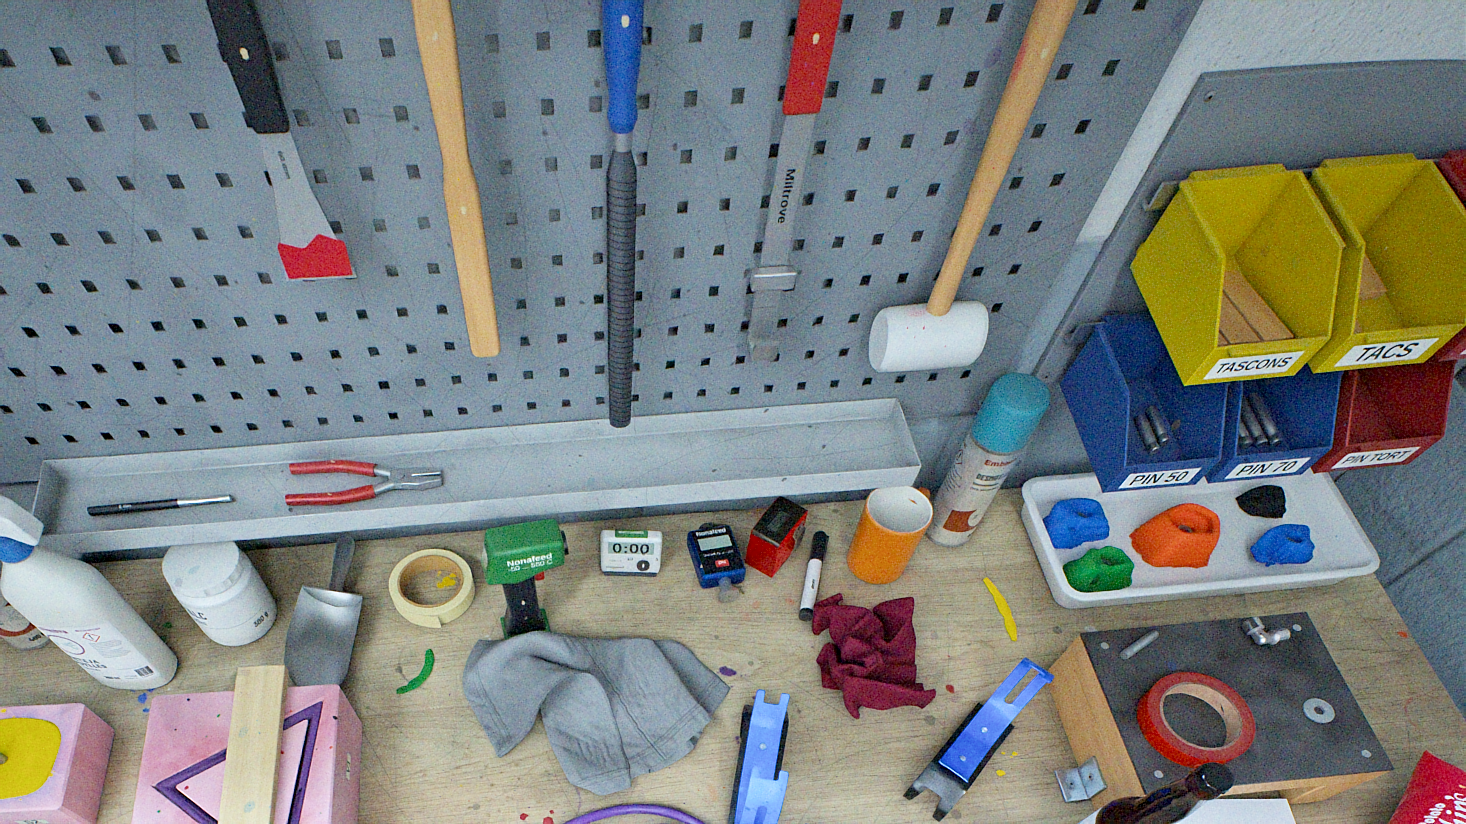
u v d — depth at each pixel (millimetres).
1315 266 710
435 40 540
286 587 985
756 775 757
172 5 544
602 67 598
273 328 749
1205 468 837
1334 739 822
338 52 591
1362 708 935
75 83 576
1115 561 972
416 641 956
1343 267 707
